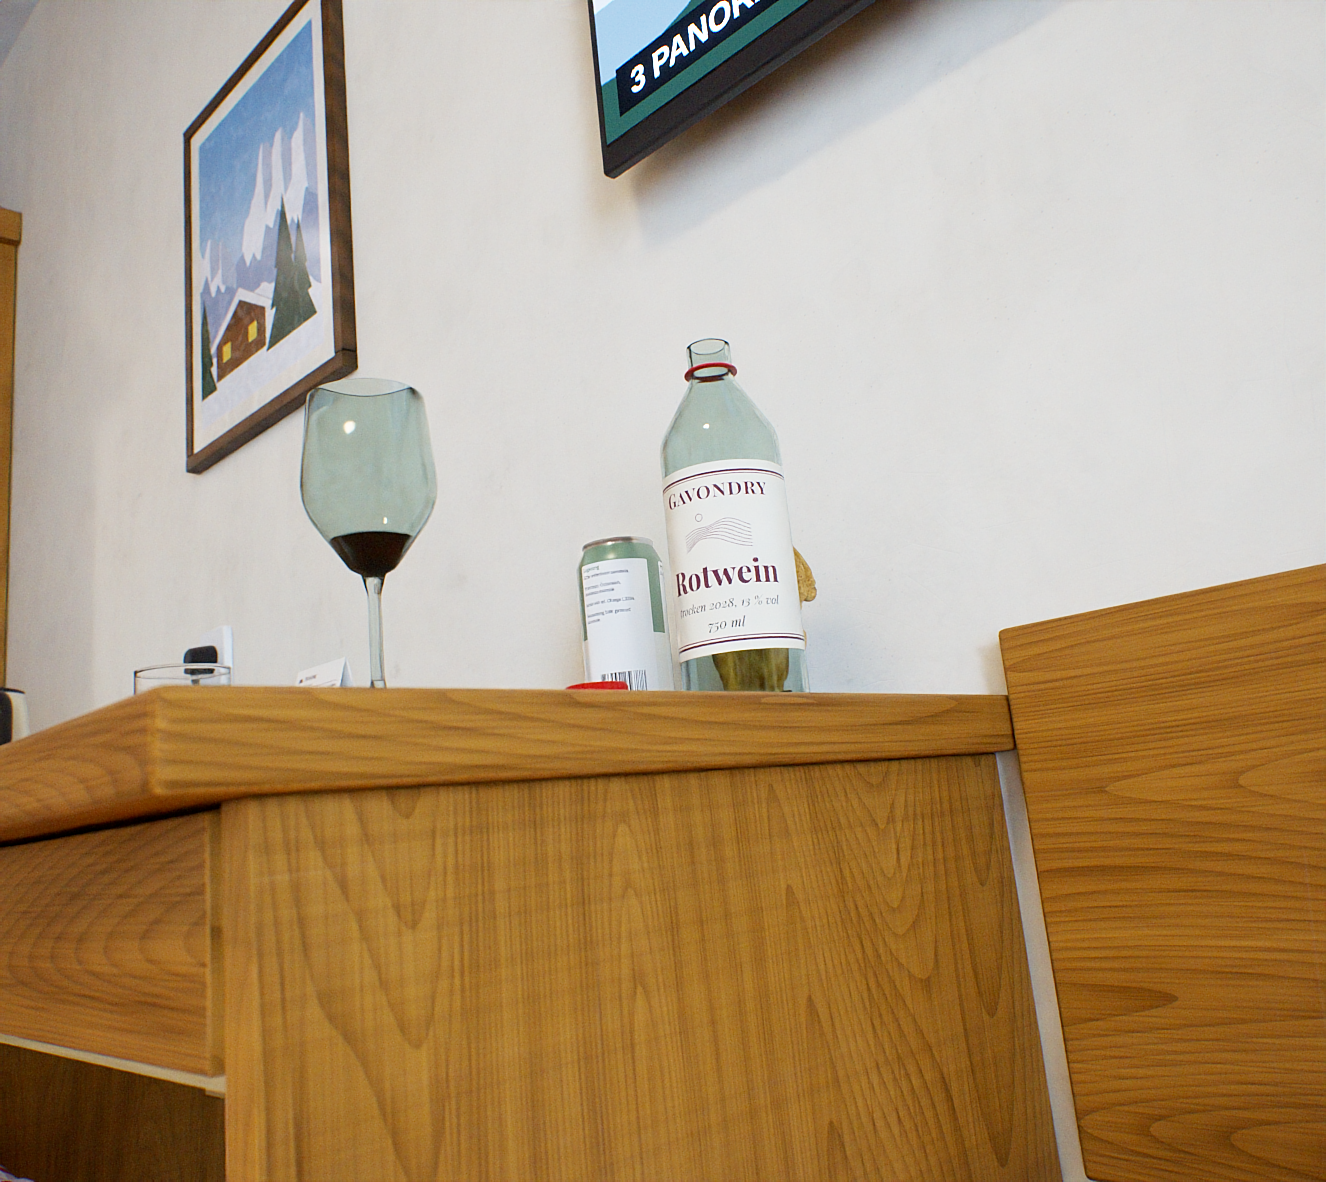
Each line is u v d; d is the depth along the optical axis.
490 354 1.178
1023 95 0.759
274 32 1.577
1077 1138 0.676
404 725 0.407
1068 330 0.722
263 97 1.596
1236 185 0.655
